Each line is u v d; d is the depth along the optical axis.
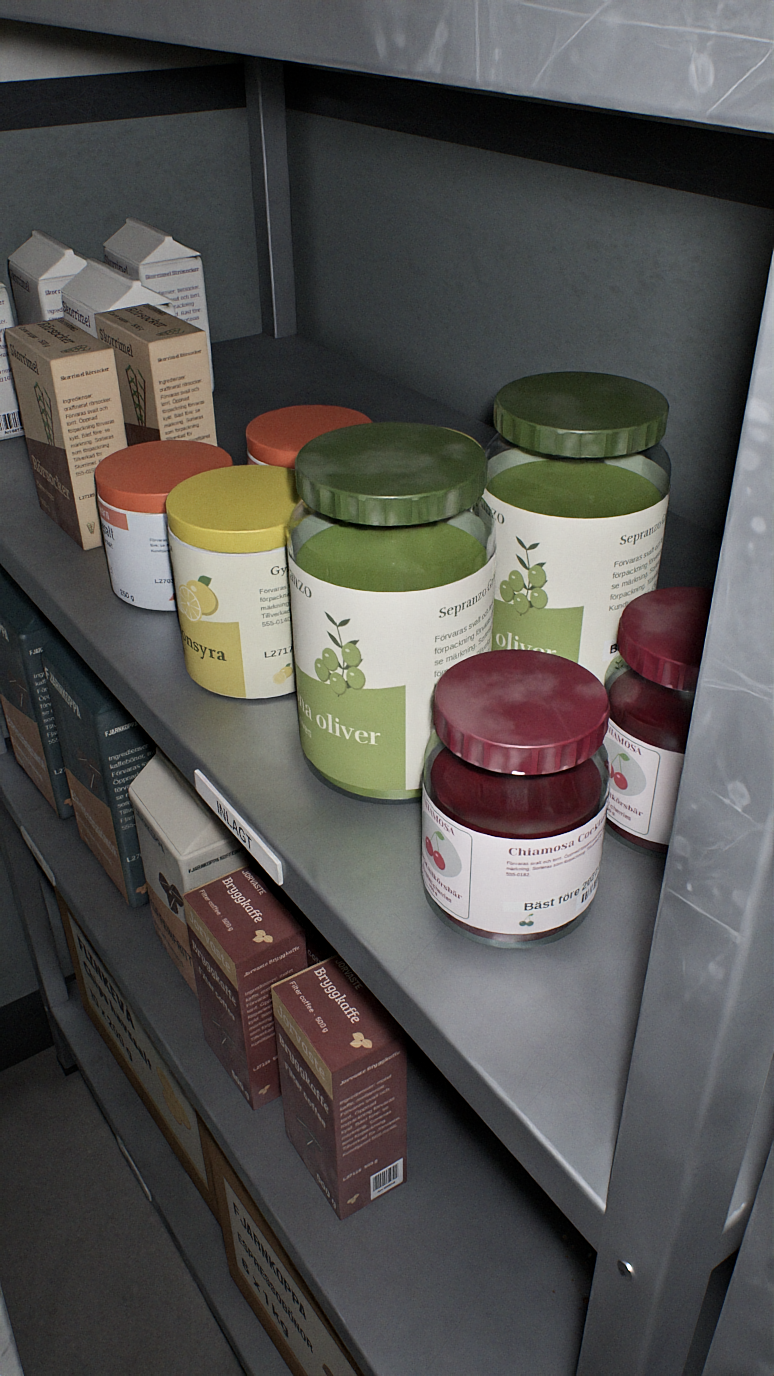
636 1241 0.379
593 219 0.850
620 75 0.228
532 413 0.560
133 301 0.869
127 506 0.701
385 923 0.508
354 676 0.529
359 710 0.539
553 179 0.870
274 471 0.658
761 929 0.283
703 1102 0.321
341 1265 0.783
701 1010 0.307
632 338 0.856
